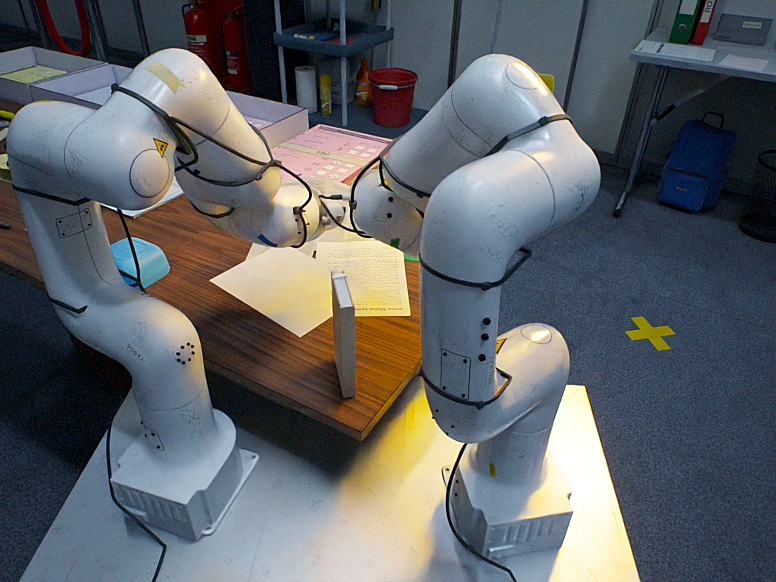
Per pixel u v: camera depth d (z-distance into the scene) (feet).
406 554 2.326
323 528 2.409
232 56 12.737
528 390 1.870
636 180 9.687
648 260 8.074
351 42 10.307
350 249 3.339
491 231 1.441
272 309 2.892
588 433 2.848
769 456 5.397
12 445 5.297
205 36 12.990
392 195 2.221
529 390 1.873
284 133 4.533
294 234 2.420
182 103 1.729
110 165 1.615
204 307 2.895
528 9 10.034
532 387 1.881
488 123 1.665
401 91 10.002
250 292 3.001
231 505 2.485
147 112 1.668
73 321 2.113
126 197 1.675
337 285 2.286
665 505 4.954
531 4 9.971
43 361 6.185
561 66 10.231
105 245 2.173
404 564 2.293
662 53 7.728
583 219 8.979
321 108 11.145
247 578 2.233
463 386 1.681
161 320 2.011
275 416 2.889
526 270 7.802
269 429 2.822
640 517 4.856
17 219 3.549
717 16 8.774
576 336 6.722
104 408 5.678
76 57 5.770
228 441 2.448
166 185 1.774
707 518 4.863
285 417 2.885
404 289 3.054
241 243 3.387
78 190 1.724
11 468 5.099
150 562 2.275
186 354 2.063
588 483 2.616
